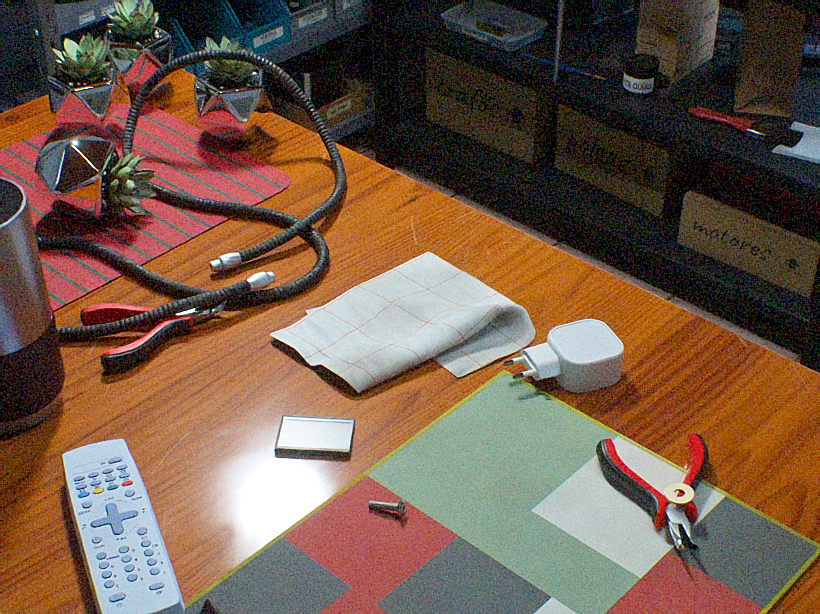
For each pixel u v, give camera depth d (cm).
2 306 99.6
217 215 132.9
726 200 263.0
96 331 116.2
